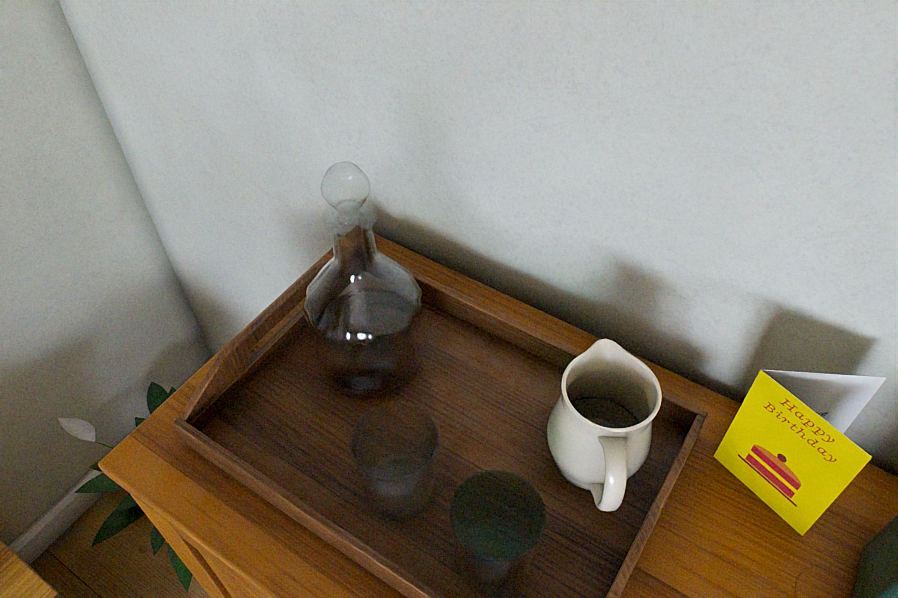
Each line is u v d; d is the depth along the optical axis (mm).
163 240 1401
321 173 942
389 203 900
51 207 1170
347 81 797
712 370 766
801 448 596
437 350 788
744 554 637
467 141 752
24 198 1122
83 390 1394
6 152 1066
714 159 600
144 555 1452
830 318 637
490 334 803
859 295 605
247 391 754
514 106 685
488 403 741
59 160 1147
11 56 1013
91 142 1184
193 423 706
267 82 881
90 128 1171
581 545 638
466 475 686
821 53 497
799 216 589
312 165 942
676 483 685
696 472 692
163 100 1052
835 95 510
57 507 1449
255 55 859
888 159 518
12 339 1208
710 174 612
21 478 1349
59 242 1210
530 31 621
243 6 813
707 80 558
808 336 664
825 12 479
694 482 685
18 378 1251
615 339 823
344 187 933
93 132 1179
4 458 1296
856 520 657
